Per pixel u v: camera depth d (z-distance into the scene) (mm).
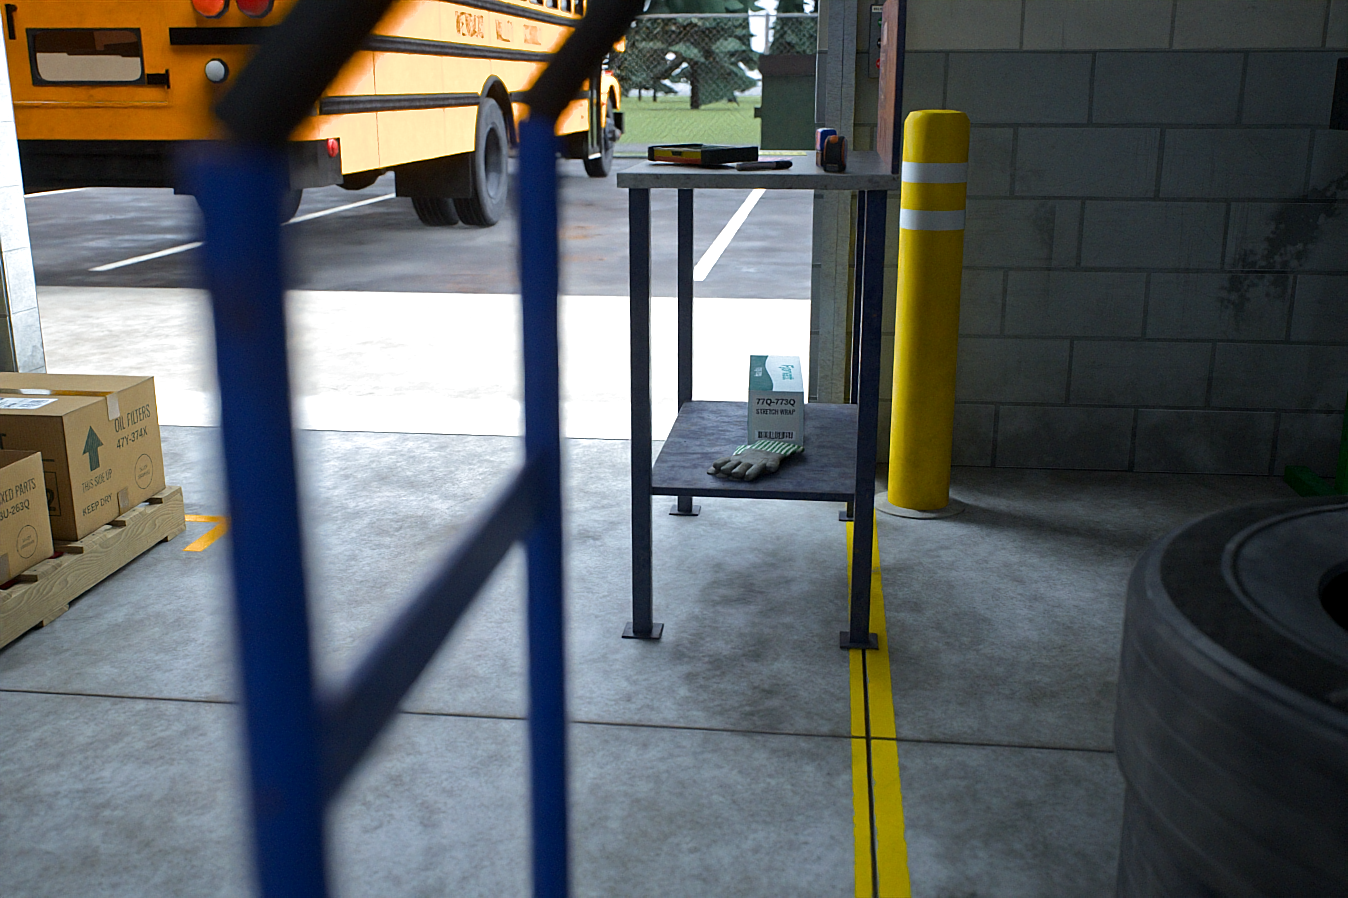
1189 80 3705
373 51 318
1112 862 2004
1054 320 3924
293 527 343
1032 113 3778
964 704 2514
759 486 2783
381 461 4134
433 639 496
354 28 310
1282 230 3781
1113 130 3764
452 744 2362
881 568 3220
